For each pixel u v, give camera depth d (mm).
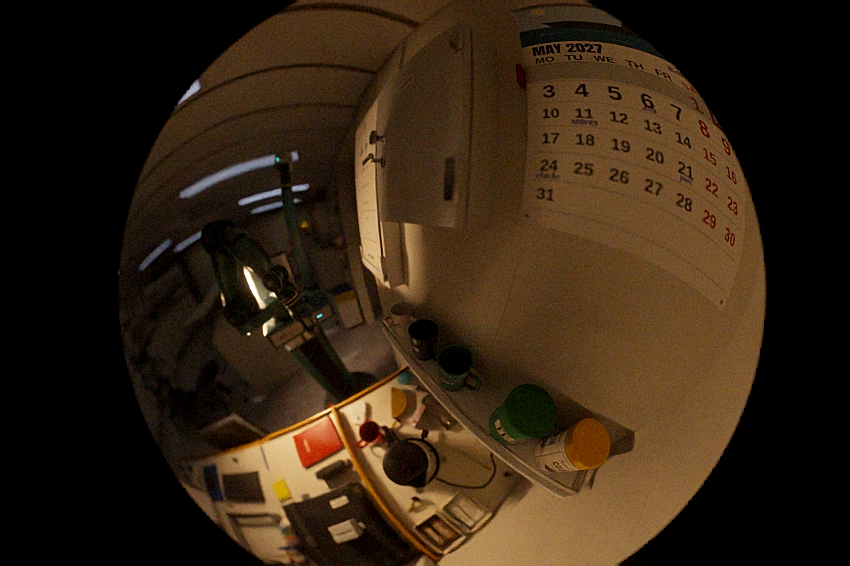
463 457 357
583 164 88
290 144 492
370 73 206
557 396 198
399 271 479
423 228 339
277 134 324
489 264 239
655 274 67
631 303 96
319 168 1139
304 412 822
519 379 261
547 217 143
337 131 583
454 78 74
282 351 990
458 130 110
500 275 230
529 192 146
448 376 269
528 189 145
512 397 198
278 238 2730
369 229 441
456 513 168
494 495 223
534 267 184
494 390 312
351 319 1804
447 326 399
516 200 169
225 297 171
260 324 284
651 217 54
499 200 187
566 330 170
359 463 287
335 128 541
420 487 182
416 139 154
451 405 283
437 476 297
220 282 154
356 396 521
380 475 278
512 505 155
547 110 79
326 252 2335
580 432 118
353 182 1369
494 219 204
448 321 387
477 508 180
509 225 190
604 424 123
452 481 281
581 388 161
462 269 290
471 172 143
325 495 129
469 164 139
